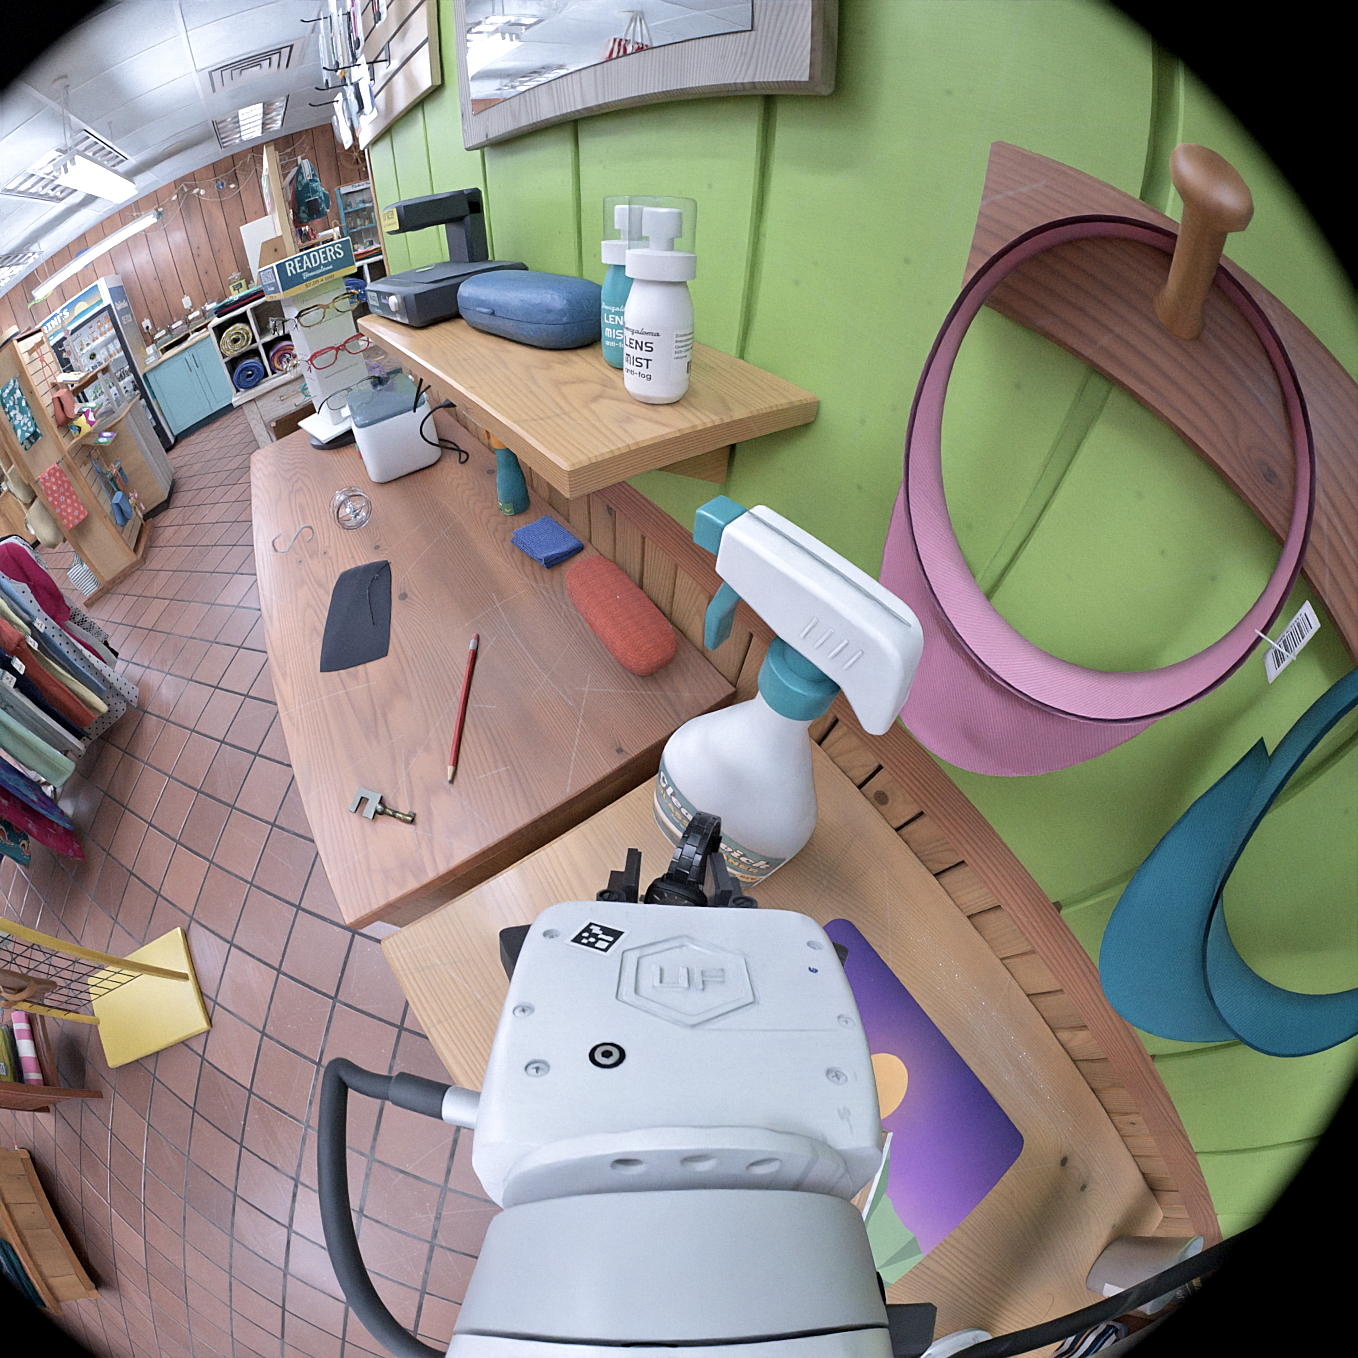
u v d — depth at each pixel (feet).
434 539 2.068
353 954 3.467
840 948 0.510
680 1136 0.191
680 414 0.696
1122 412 0.330
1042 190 0.202
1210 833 0.296
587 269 1.084
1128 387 0.279
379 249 4.524
